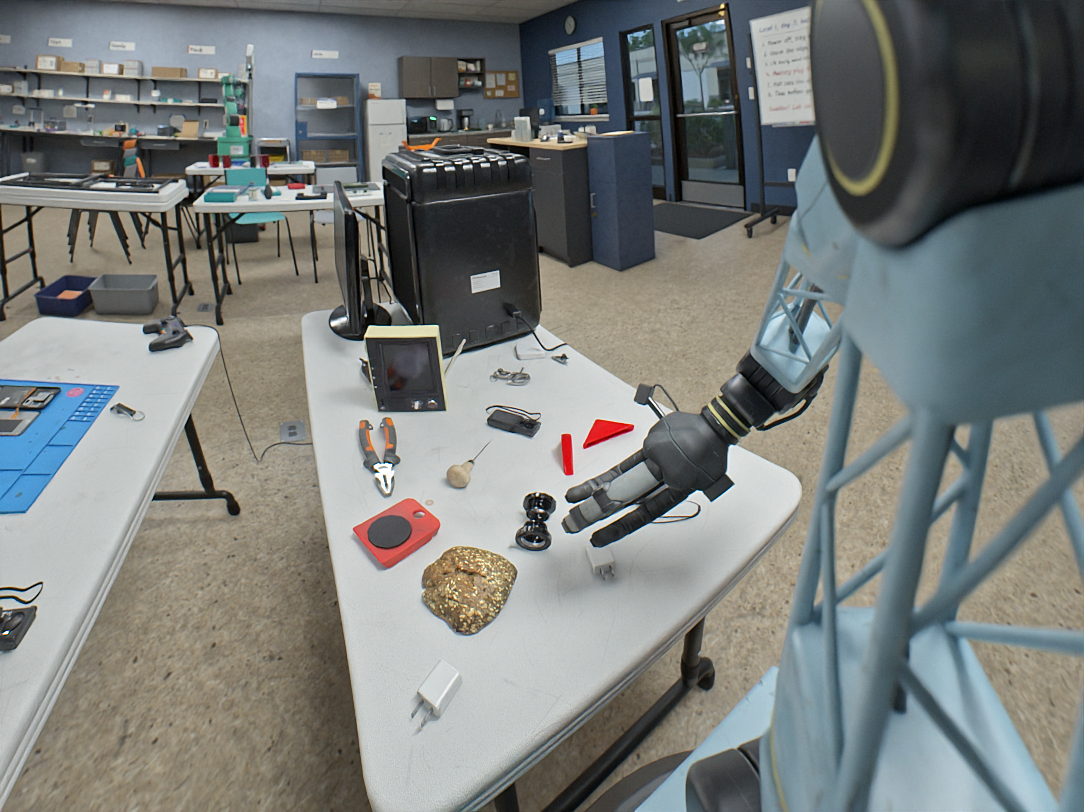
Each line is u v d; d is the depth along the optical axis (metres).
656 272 2.666
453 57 6.823
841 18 0.124
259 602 0.395
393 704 0.130
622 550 0.315
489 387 0.748
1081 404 0.493
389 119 5.839
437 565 0.283
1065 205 0.059
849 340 0.126
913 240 0.089
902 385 0.074
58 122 3.512
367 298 1.045
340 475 0.443
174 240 2.945
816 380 0.303
